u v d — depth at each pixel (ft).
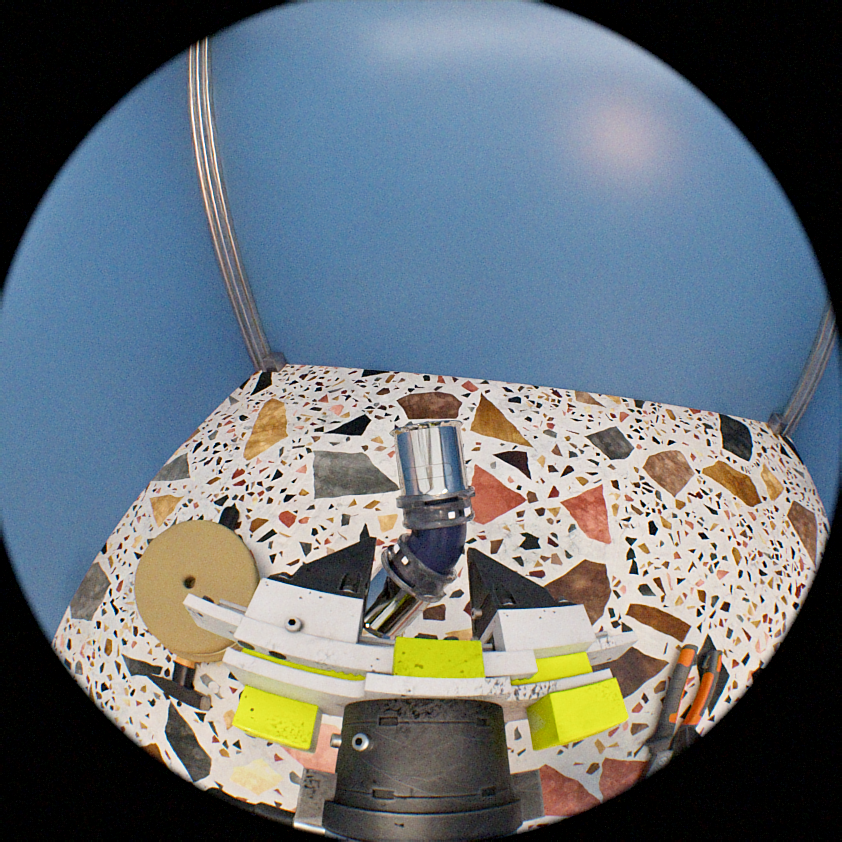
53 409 0.774
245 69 0.815
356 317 1.870
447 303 1.645
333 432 1.645
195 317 1.642
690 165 0.697
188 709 0.532
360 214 1.426
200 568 0.827
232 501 1.313
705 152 0.601
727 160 0.550
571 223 1.161
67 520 0.823
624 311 1.333
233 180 1.388
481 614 0.409
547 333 1.573
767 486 0.920
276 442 1.621
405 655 0.248
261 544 1.132
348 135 1.129
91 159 0.527
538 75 0.705
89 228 0.739
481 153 1.069
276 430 1.701
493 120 0.938
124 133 0.620
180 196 1.226
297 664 0.260
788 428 1.066
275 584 0.335
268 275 1.824
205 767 0.351
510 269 1.415
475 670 0.236
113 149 0.622
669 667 0.546
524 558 1.013
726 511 0.924
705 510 0.969
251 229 1.615
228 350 1.985
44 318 0.644
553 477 1.279
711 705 0.337
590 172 0.962
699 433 1.327
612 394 1.661
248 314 1.966
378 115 1.030
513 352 1.715
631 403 1.597
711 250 0.912
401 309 1.750
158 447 1.486
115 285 1.027
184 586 0.763
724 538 0.832
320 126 1.107
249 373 2.234
